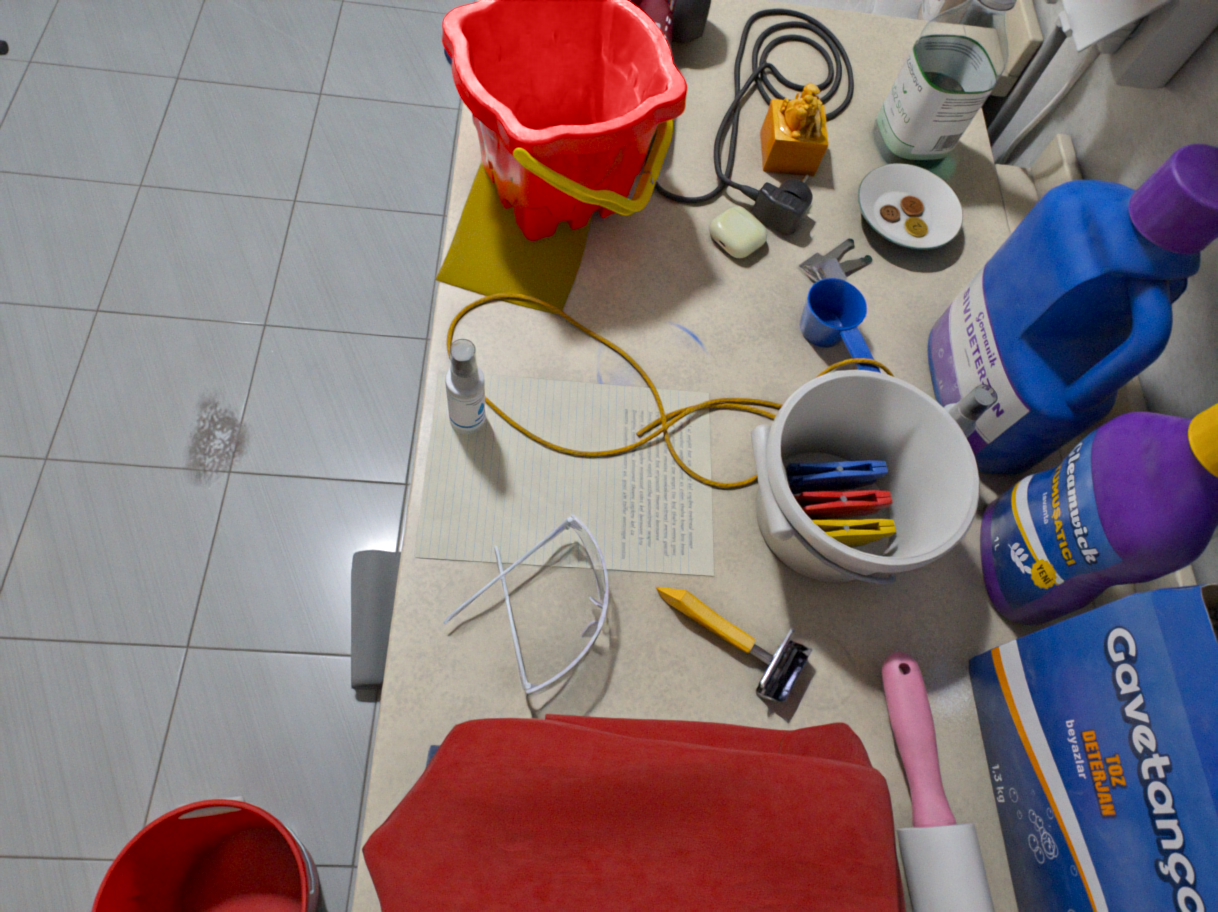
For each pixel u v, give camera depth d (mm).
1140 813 482
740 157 871
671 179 847
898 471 693
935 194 859
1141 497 533
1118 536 546
